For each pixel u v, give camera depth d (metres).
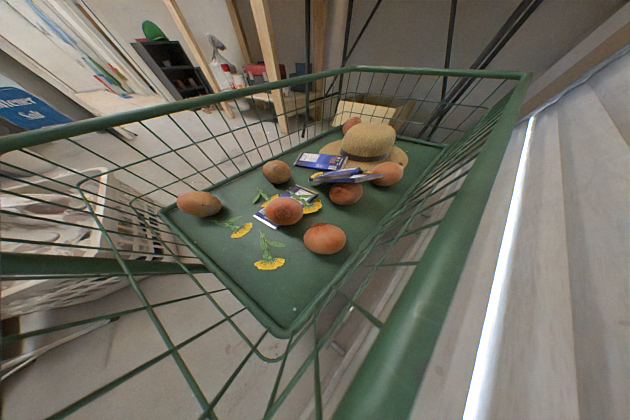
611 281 0.136
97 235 0.308
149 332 0.389
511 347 0.154
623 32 0.414
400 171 0.301
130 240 0.404
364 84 0.968
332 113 1.261
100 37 1.641
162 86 1.492
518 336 0.156
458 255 0.056
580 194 0.218
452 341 0.195
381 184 0.335
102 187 0.413
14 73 1.007
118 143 1.157
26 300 0.448
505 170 0.425
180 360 0.087
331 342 0.344
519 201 0.305
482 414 0.137
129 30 1.184
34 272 0.102
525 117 0.608
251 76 1.064
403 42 0.738
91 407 0.311
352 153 0.391
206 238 0.284
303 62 1.065
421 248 0.464
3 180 0.874
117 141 1.182
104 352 0.366
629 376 0.101
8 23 1.889
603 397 0.102
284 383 0.324
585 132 0.305
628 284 0.128
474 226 0.064
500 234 0.272
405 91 0.883
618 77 0.358
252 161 0.921
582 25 0.496
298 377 0.080
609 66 0.430
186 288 0.456
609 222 0.169
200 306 0.423
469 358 0.171
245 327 0.389
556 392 0.118
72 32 1.742
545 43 0.552
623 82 0.331
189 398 0.314
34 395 0.324
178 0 1.212
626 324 0.115
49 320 0.413
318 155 0.426
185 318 0.406
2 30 1.891
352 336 0.361
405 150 0.472
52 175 0.892
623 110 0.274
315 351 0.086
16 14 1.886
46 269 0.105
